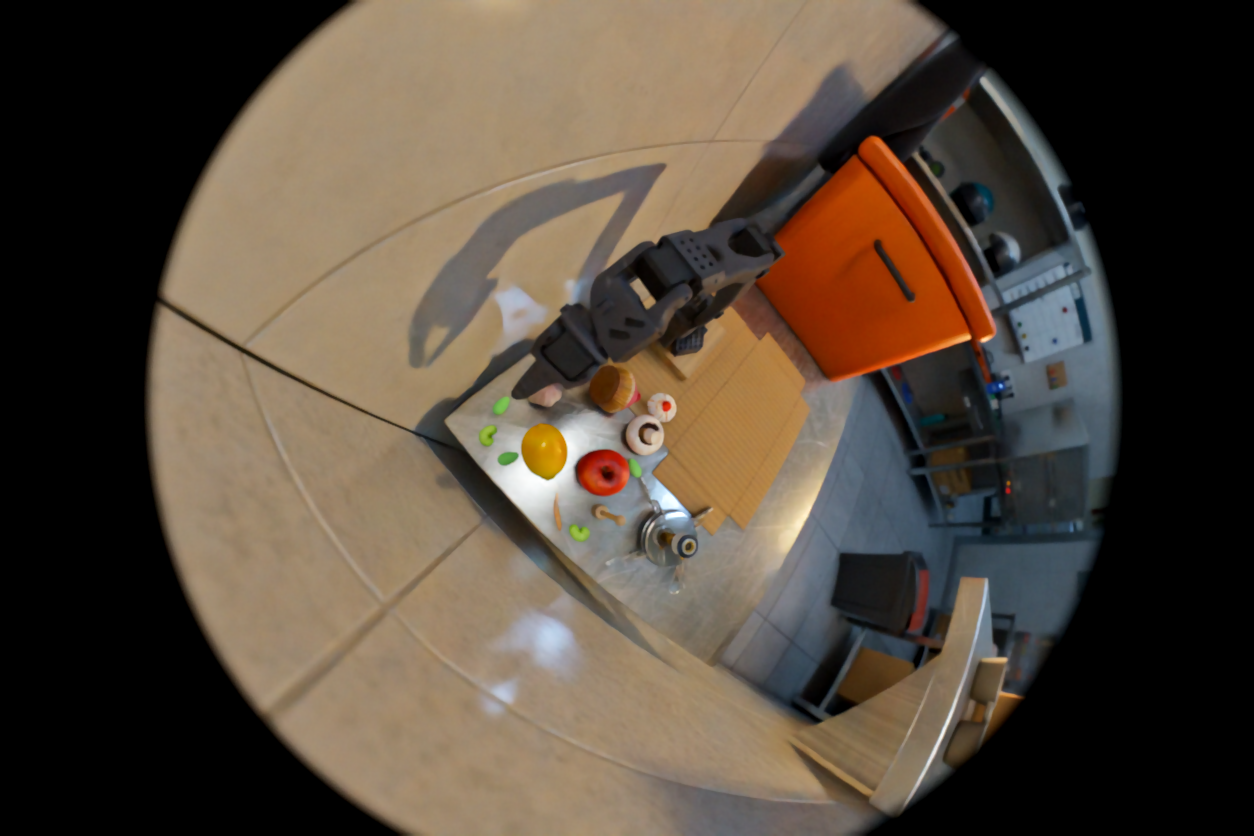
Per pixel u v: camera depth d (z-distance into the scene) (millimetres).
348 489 110
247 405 63
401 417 267
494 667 100
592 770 70
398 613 80
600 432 416
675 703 218
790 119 307
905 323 420
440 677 69
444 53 55
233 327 60
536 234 216
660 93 149
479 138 104
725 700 363
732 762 137
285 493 64
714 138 254
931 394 1773
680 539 333
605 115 144
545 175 163
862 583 1134
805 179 865
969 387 1268
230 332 60
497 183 142
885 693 250
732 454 484
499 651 116
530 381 216
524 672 115
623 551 382
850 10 104
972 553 1899
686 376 469
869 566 1144
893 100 369
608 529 383
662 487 427
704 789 88
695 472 450
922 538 1823
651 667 298
